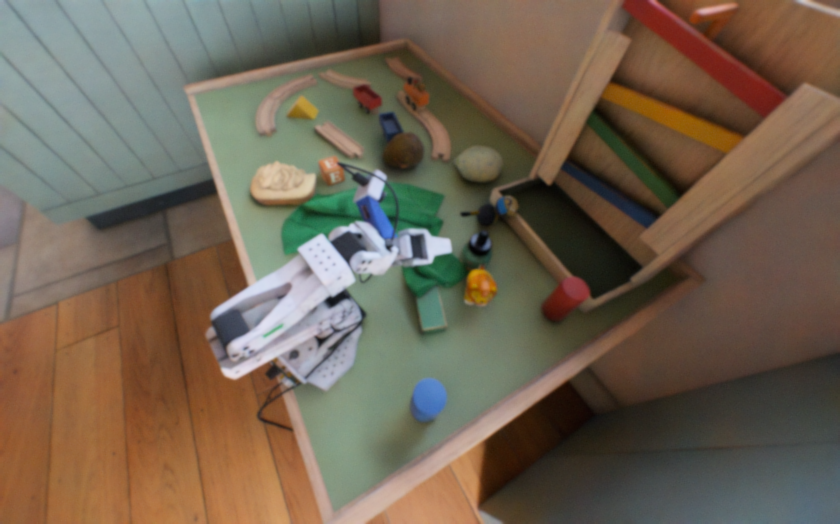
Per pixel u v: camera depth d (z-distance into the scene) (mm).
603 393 866
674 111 385
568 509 491
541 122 714
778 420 372
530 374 453
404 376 447
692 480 368
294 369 381
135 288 1125
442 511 799
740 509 286
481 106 828
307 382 438
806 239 417
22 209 1319
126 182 1135
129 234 1258
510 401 416
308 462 386
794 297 451
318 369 434
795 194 410
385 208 589
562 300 452
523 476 806
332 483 375
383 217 369
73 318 1055
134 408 910
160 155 1124
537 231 595
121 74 914
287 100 834
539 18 622
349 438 402
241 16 950
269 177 598
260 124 756
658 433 545
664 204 432
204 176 1255
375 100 767
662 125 429
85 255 1197
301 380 392
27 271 1151
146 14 849
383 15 1129
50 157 974
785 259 444
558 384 430
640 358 732
